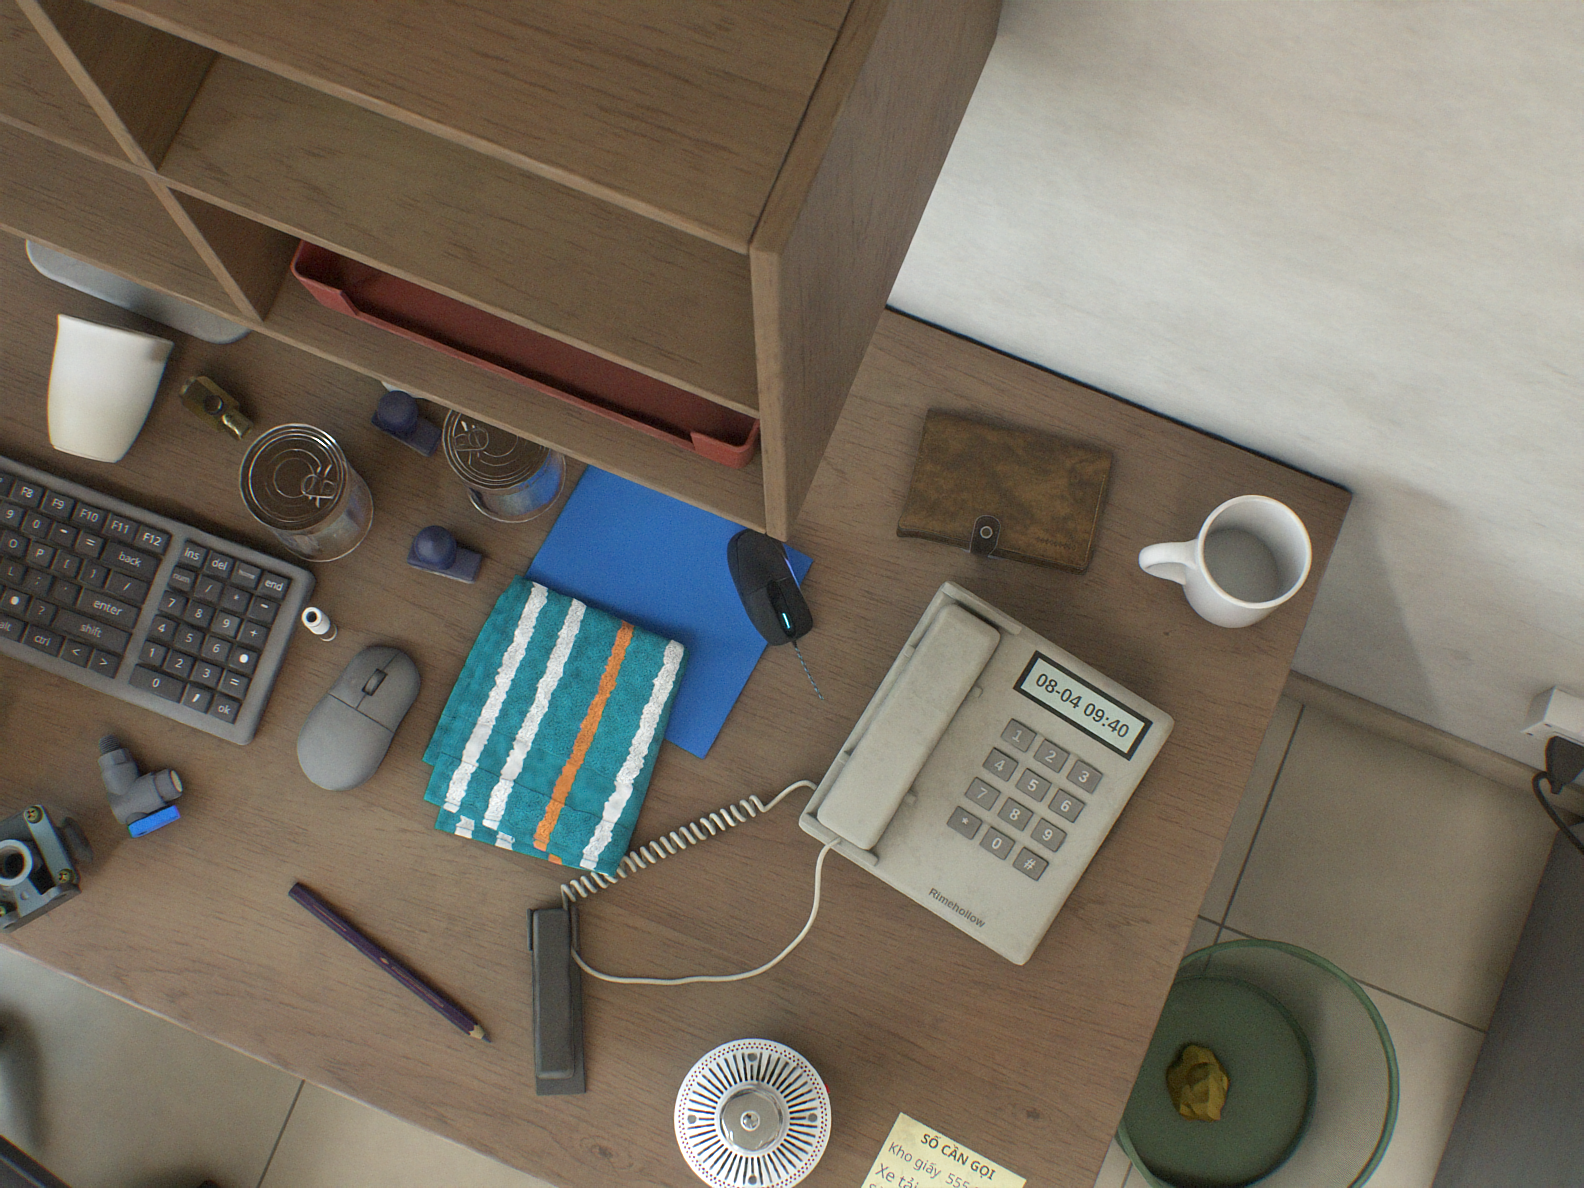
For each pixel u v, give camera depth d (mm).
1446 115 1213
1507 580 1898
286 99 1084
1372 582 2054
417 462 1841
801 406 1090
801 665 1812
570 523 1828
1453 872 2528
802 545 1828
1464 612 2028
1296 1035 2492
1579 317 1377
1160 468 1837
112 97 1000
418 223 1073
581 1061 1755
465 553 1812
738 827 1790
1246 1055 2491
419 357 1294
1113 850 1786
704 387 1058
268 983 1772
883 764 1717
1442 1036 2497
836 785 1727
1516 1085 2313
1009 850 1744
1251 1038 2494
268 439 1734
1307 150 1316
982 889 1750
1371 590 2078
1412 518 1847
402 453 1843
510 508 1787
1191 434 1842
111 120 1022
